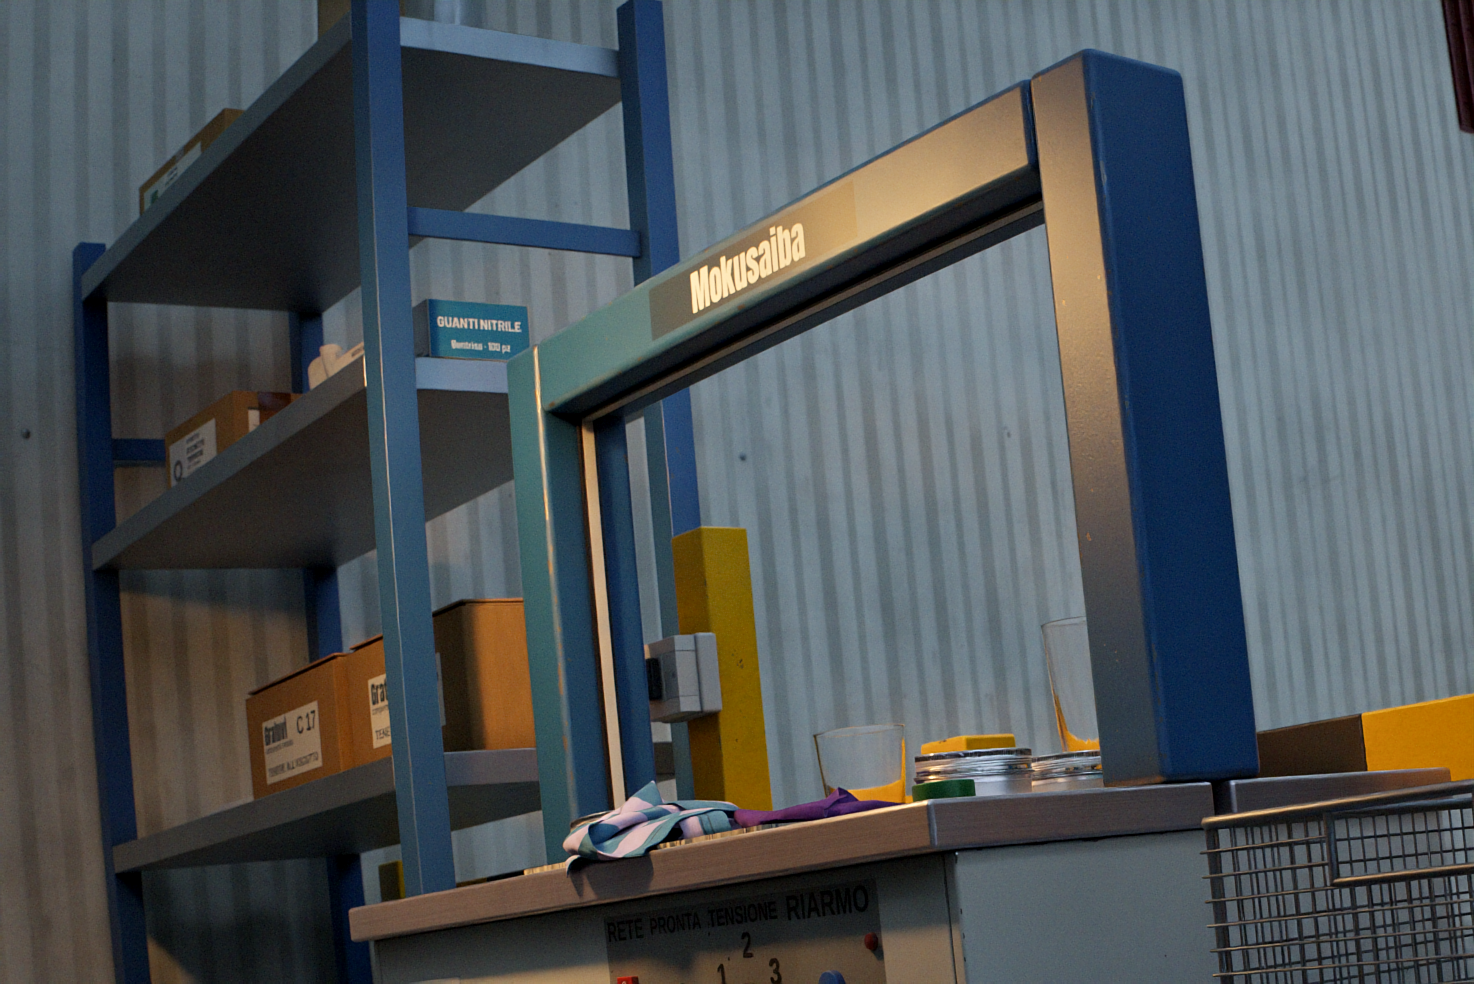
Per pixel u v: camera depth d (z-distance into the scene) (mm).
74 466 2853
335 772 2493
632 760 2077
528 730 2292
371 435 2139
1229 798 1515
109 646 2814
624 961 1624
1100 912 1423
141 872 2904
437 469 2555
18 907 2767
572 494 2046
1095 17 4362
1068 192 1496
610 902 1624
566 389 1988
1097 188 1477
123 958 2804
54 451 2832
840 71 3877
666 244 2368
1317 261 4800
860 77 3907
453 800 2356
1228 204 4597
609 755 2054
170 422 2964
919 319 3971
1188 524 1507
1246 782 1523
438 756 2140
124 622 2905
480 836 3284
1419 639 4939
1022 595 4113
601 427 2073
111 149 2907
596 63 2359
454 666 2262
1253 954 1522
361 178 2133
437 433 2382
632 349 1903
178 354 2977
